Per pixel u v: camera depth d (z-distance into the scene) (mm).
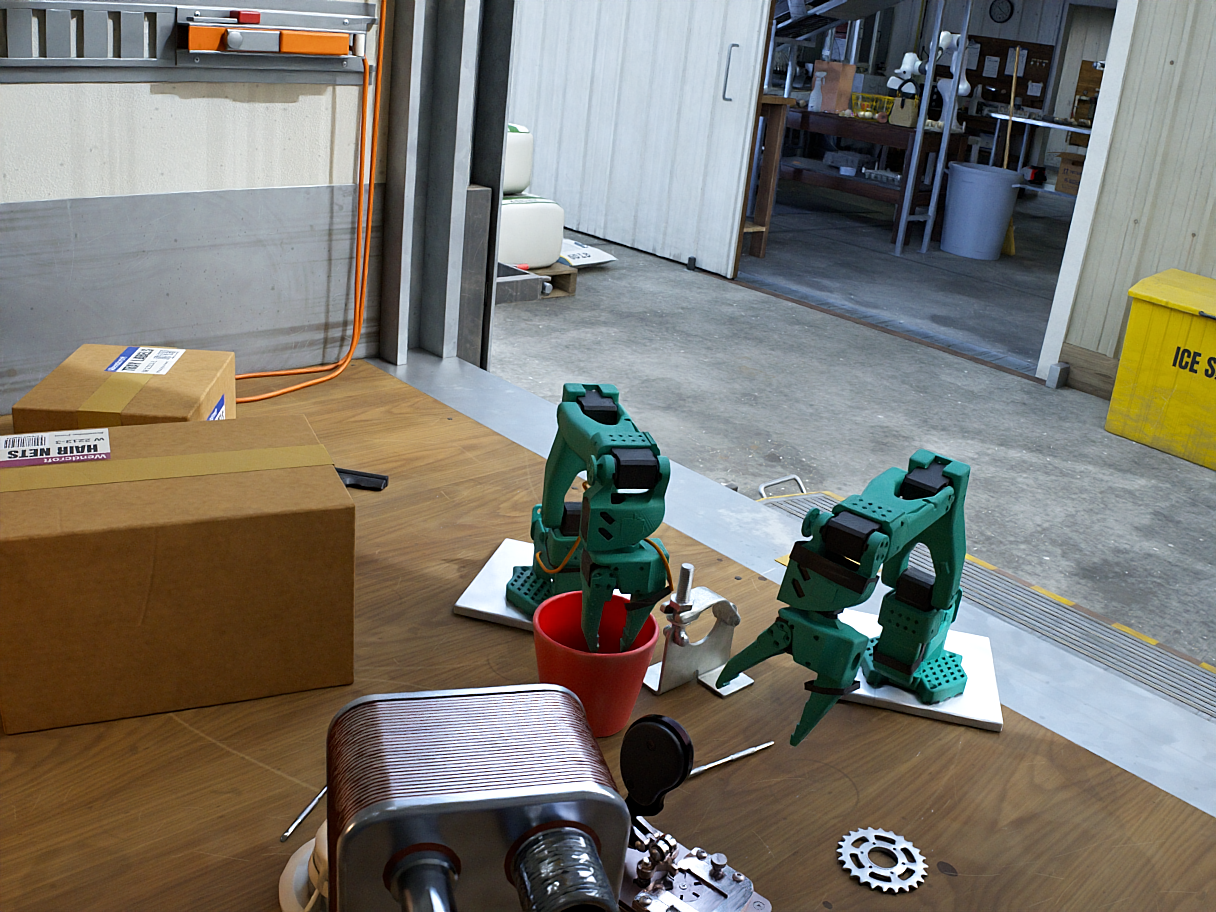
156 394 1184
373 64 1647
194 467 919
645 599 859
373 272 1778
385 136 1707
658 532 1312
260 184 1588
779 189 9061
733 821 835
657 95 5499
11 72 1286
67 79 1339
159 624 848
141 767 813
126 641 840
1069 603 2446
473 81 1715
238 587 867
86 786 784
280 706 910
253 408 1557
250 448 971
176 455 938
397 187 1712
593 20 5740
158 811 771
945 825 851
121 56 1368
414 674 979
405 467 1416
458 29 1676
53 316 1435
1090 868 812
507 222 4398
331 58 1577
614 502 837
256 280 1635
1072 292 4145
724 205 5309
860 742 949
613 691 890
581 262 5116
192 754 836
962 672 1025
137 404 1150
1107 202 3993
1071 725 1001
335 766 406
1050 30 10901
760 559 1272
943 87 7569
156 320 1544
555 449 996
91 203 1419
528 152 4500
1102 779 924
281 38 1449
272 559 872
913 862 807
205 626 867
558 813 388
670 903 720
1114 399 3686
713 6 5119
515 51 6238
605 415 953
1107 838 848
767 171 5879
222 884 713
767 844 814
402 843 374
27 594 789
